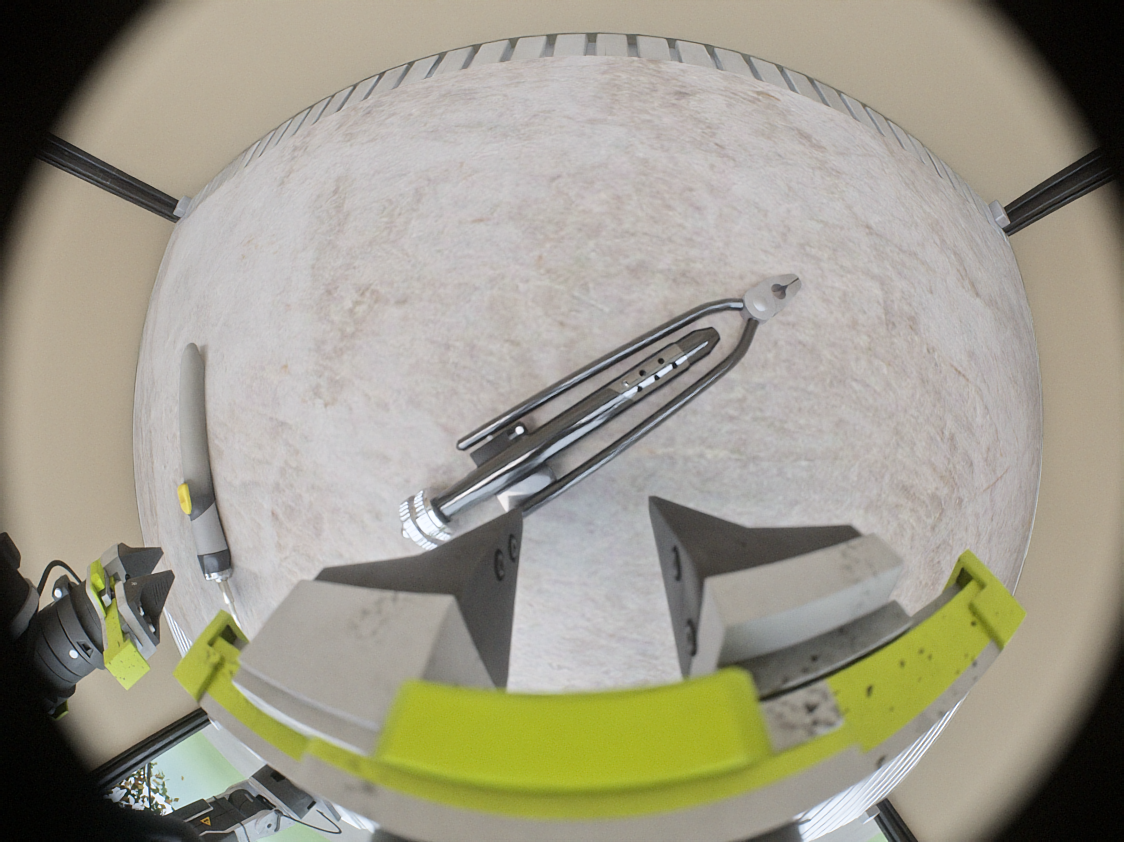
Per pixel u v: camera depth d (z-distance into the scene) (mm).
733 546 63
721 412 158
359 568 66
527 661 162
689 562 63
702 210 161
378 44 147
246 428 183
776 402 155
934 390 144
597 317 164
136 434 222
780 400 155
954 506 138
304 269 182
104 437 147
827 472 151
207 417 190
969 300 138
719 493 156
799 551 56
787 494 153
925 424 144
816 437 153
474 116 175
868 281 150
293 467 178
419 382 171
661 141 164
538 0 129
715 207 160
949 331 142
